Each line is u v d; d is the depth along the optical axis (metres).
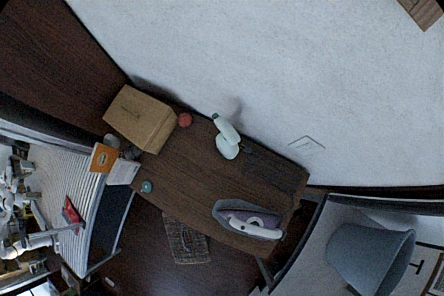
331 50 0.117
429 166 0.085
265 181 0.556
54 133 0.321
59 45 0.163
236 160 0.568
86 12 0.147
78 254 0.556
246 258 1.222
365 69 0.103
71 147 0.407
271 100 0.292
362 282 0.211
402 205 0.178
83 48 0.255
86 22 0.189
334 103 0.192
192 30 0.191
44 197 0.609
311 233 0.536
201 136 0.583
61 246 0.550
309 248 0.522
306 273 0.499
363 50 0.085
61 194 0.624
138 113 0.464
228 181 0.556
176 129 0.587
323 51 0.126
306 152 0.415
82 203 0.627
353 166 0.318
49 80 0.195
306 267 0.505
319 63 0.146
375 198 0.293
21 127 0.145
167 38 0.230
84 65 0.300
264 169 0.563
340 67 0.129
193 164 0.566
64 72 0.238
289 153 0.520
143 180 0.554
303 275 0.497
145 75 0.460
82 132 0.627
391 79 0.081
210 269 1.201
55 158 0.664
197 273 1.191
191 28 0.187
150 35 0.231
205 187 0.552
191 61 0.285
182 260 0.943
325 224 0.539
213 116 0.359
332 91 0.174
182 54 0.270
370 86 0.116
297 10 0.094
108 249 0.992
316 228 0.538
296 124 0.323
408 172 0.153
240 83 0.290
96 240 1.000
